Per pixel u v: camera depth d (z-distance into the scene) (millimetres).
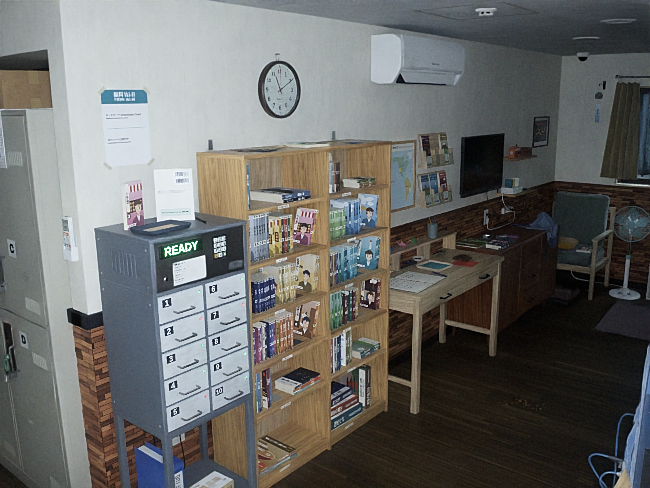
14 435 2908
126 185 2269
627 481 1504
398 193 4029
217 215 2673
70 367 2520
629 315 5232
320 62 3276
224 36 2750
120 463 2553
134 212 2328
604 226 5868
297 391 3034
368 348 3490
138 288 2215
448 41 3907
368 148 3410
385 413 3648
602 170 5822
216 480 2672
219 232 2366
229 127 2847
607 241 6088
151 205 2574
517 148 5159
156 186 2417
